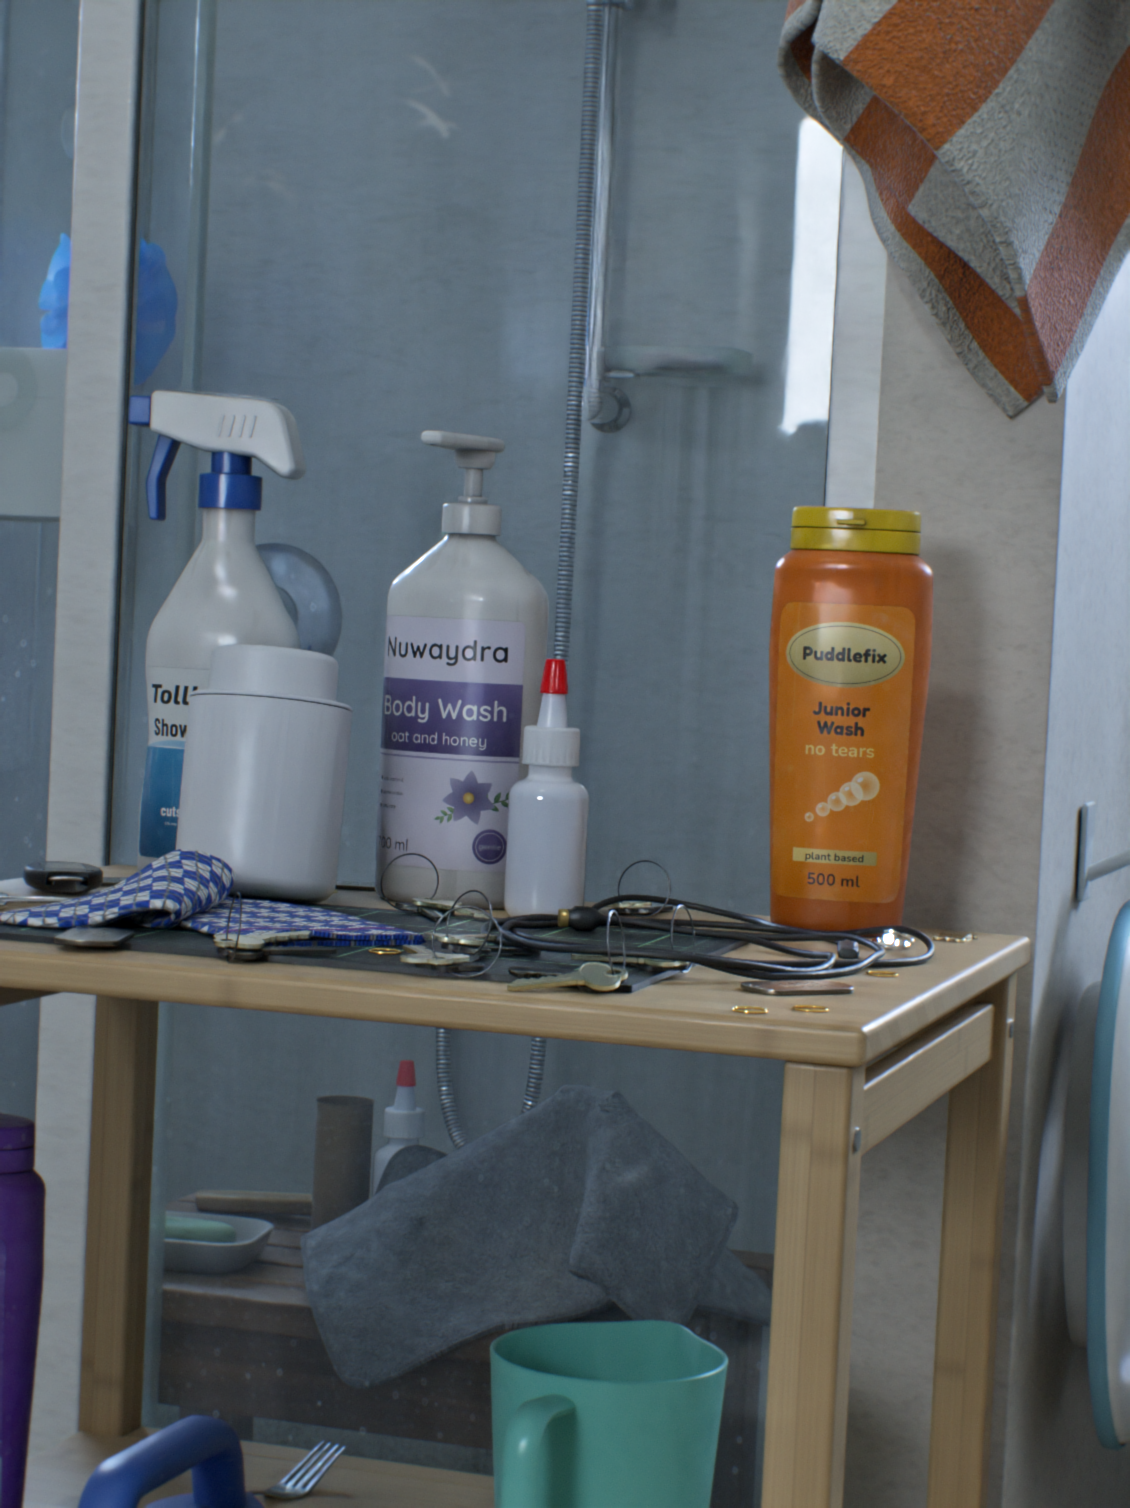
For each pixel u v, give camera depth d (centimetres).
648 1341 142.5
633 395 265.0
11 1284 136.6
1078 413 158.8
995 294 155.1
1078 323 152.4
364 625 273.6
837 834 147.6
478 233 269.1
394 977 122.9
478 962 126.9
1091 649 169.2
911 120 142.1
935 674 156.9
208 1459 141.6
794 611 147.8
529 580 153.1
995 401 155.0
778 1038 115.2
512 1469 127.8
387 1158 206.6
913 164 153.0
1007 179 144.4
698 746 264.1
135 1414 168.3
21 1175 137.2
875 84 142.5
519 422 268.4
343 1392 190.5
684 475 263.8
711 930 141.3
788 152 260.0
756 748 262.4
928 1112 157.7
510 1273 189.8
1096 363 164.2
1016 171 144.9
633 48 264.1
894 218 154.7
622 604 265.9
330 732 147.7
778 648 148.6
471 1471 272.6
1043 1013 159.8
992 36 144.0
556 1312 187.6
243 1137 278.9
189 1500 143.3
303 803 146.5
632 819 266.2
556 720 148.4
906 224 153.9
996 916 156.3
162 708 158.5
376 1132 274.7
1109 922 184.4
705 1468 134.1
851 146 156.1
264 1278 196.5
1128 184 156.1
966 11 143.4
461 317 269.8
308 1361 191.2
